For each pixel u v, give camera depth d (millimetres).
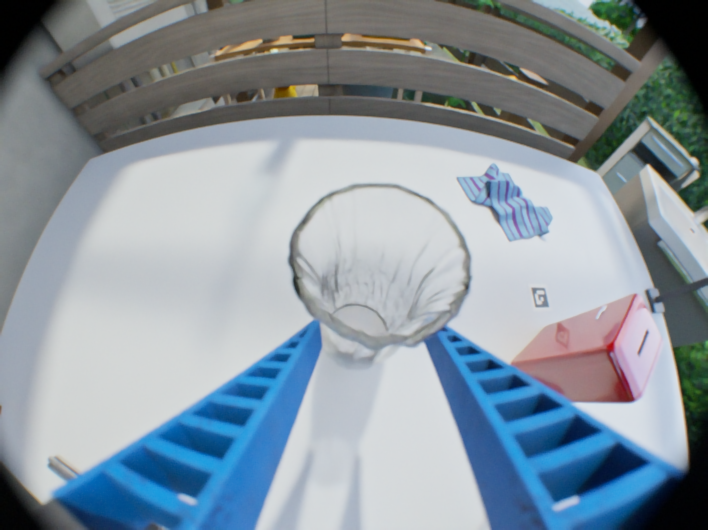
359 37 438
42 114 300
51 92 300
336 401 236
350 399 237
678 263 254
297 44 428
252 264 303
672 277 285
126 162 429
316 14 316
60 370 221
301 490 192
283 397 59
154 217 343
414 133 427
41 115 298
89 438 185
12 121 223
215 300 282
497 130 535
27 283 286
